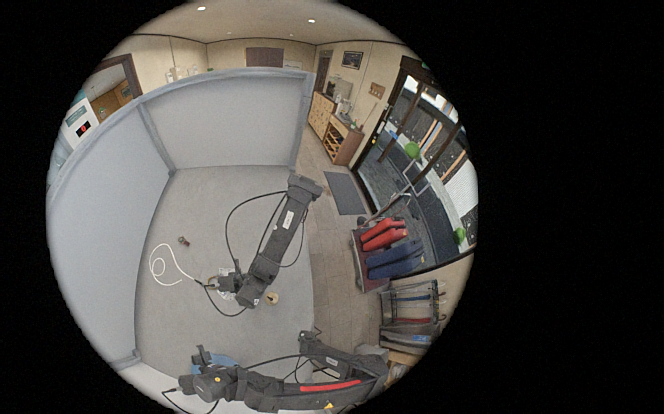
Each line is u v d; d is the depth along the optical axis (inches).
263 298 19.49
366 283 41.24
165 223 26.02
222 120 24.10
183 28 23.18
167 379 7.20
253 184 31.96
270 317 17.75
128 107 12.70
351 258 54.47
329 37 41.90
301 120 22.87
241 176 33.32
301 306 18.62
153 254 22.10
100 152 10.33
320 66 90.88
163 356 10.96
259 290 11.93
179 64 53.04
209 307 18.16
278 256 11.85
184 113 21.25
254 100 20.69
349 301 43.81
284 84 17.71
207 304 18.41
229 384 3.96
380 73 31.05
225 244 24.32
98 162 10.38
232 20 28.56
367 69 38.13
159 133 23.97
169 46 32.62
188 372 10.15
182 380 3.51
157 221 26.18
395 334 22.35
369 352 22.18
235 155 32.72
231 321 17.16
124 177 17.23
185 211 27.79
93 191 10.14
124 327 10.30
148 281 18.97
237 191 30.80
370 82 41.93
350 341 33.06
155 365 8.96
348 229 62.58
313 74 14.45
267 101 20.89
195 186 31.60
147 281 18.93
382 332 30.09
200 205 28.68
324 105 84.42
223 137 27.86
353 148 74.58
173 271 20.85
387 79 29.12
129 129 15.75
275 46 82.98
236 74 15.06
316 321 40.72
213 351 13.74
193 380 3.61
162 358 10.61
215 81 16.63
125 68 17.57
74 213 6.37
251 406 2.43
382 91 36.67
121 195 16.85
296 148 29.46
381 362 3.09
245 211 28.09
